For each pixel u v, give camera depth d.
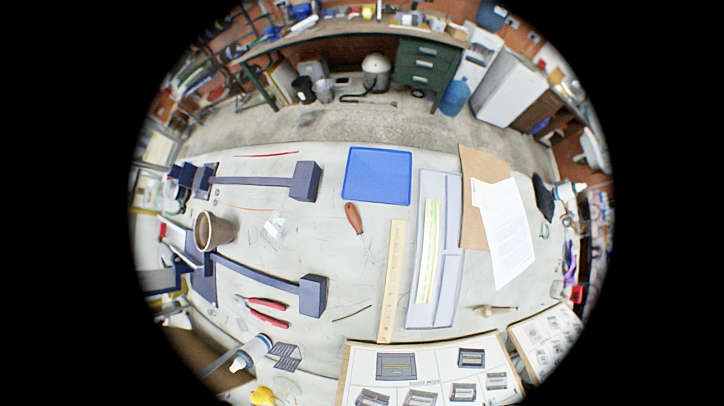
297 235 0.322
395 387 0.165
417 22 0.493
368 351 0.246
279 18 0.583
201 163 0.381
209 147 1.388
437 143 1.267
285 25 0.675
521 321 0.252
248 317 0.277
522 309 0.261
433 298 0.285
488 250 0.300
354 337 0.274
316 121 1.343
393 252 0.293
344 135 1.295
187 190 0.335
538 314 0.238
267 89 1.407
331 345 0.269
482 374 0.153
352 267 0.308
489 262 0.299
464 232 0.293
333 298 0.294
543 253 0.291
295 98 1.337
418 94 1.403
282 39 0.558
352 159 0.348
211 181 0.338
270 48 0.589
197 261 0.260
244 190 0.347
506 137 1.300
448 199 0.316
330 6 0.573
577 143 0.724
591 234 0.446
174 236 0.278
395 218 0.325
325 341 0.271
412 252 0.311
